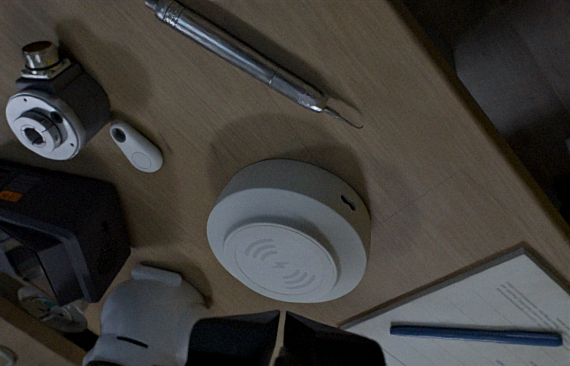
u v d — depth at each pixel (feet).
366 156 1.120
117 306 1.544
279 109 1.098
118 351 1.445
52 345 2.044
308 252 1.129
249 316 0.682
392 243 1.282
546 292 1.218
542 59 3.217
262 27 0.979
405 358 1.573
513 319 1.316
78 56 1.149
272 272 1.215
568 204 3.590
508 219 1.131
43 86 1.076
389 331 1.501
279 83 0.993
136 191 1.416
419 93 0.983
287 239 1.119
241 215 1.141
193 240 1.498
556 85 3.304
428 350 1.512
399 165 1.112
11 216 1.280
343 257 1.145
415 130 1.041
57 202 1.317
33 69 1.073
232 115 1.143
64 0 1.059
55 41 1.138
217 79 1.088
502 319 1.328
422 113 1.011
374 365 0.594
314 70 1.011
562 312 1.249
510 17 3.100
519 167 1.074
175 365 1.521
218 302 1.693
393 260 1.323
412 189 1.147
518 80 3.349
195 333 0.603
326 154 1.146
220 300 1.681
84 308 1.884
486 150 1.028
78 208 1.302
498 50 3.253
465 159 1.056
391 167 1.121
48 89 1.078
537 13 3.044
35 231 1.272
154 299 1.541
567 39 3.097
